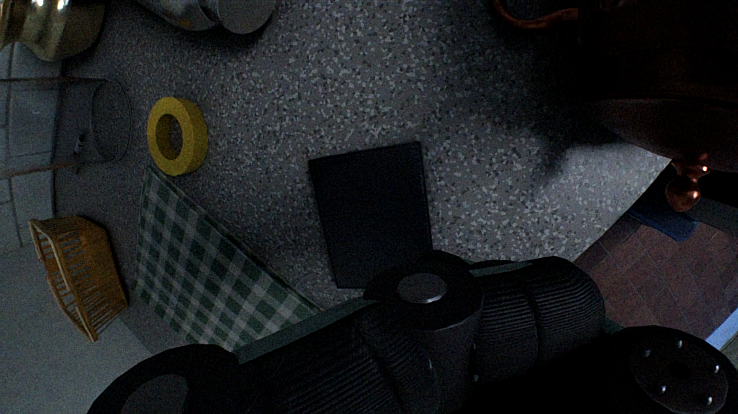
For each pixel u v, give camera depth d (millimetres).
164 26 163
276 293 200
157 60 174
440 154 146
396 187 150
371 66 140
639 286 923
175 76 174
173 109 166
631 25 51
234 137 175
